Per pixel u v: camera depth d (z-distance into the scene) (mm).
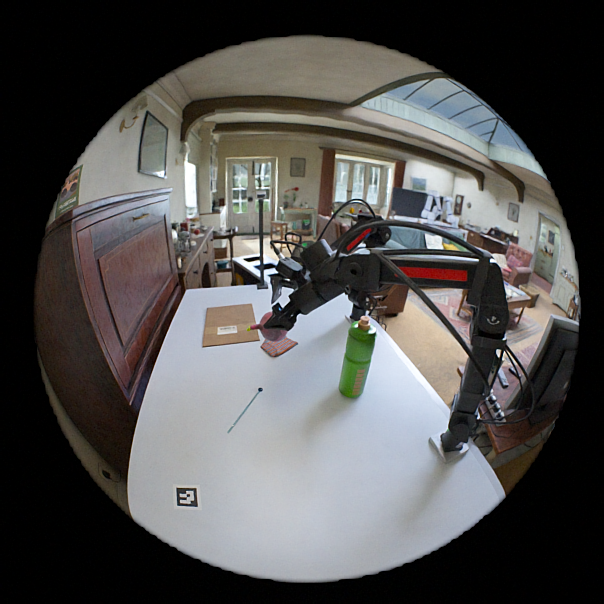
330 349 851
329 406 628
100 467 641
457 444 445
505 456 981
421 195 6234
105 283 535
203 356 777
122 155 1089
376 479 437
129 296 697
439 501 361
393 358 815
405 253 356
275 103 2507
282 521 350
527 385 838
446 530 276
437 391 1740
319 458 489
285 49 1102
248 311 1053
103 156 830
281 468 462
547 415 797
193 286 1675
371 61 1236
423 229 267
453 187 6924
